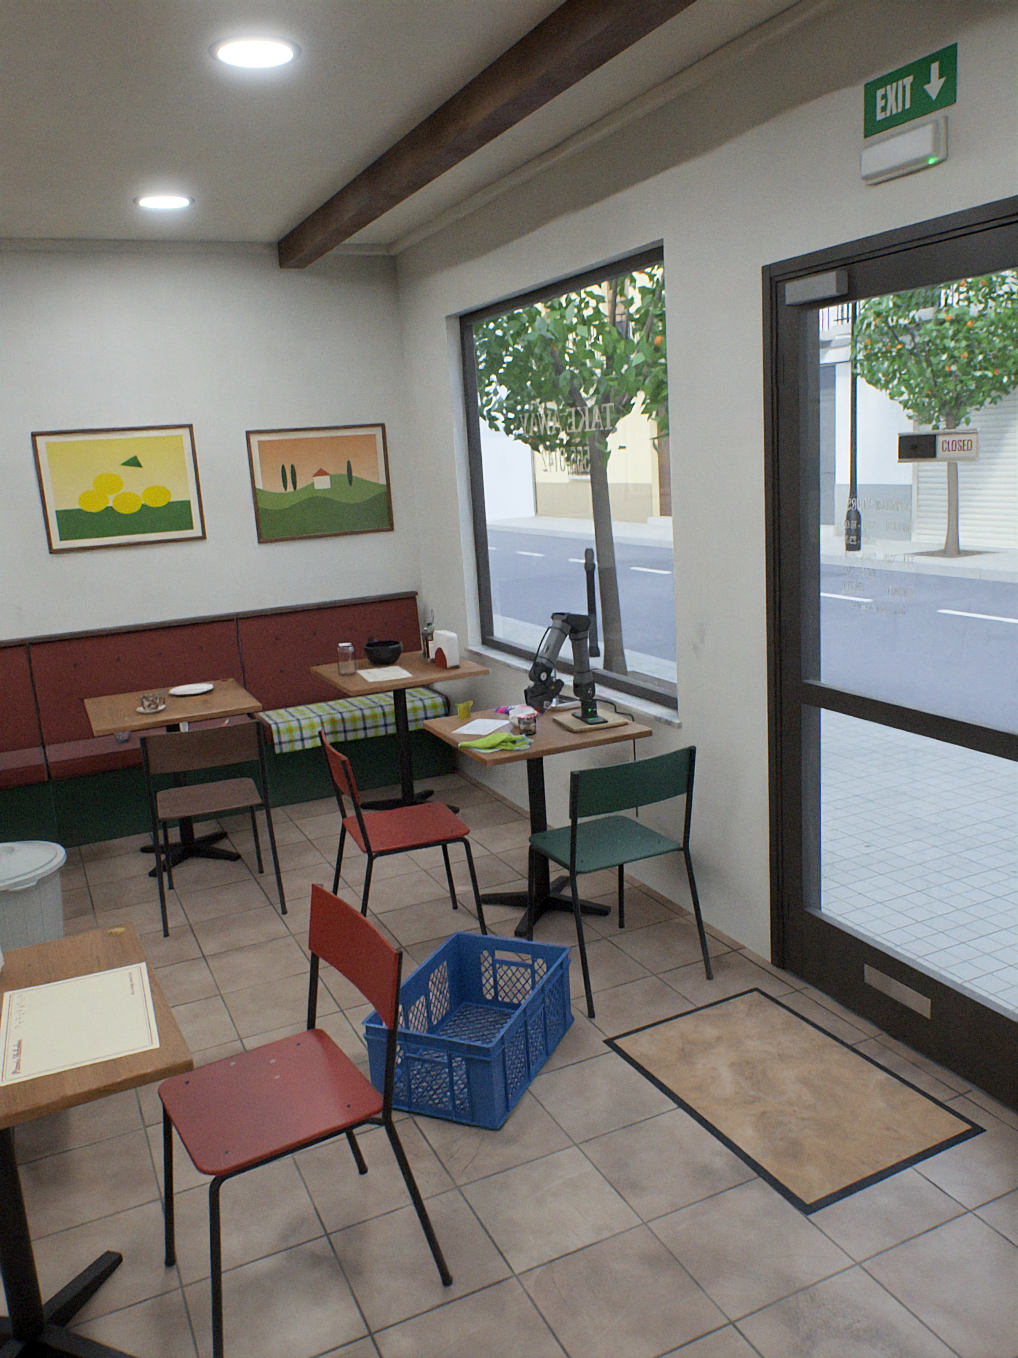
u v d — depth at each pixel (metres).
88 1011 2.147
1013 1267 2.328
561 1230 2.525
